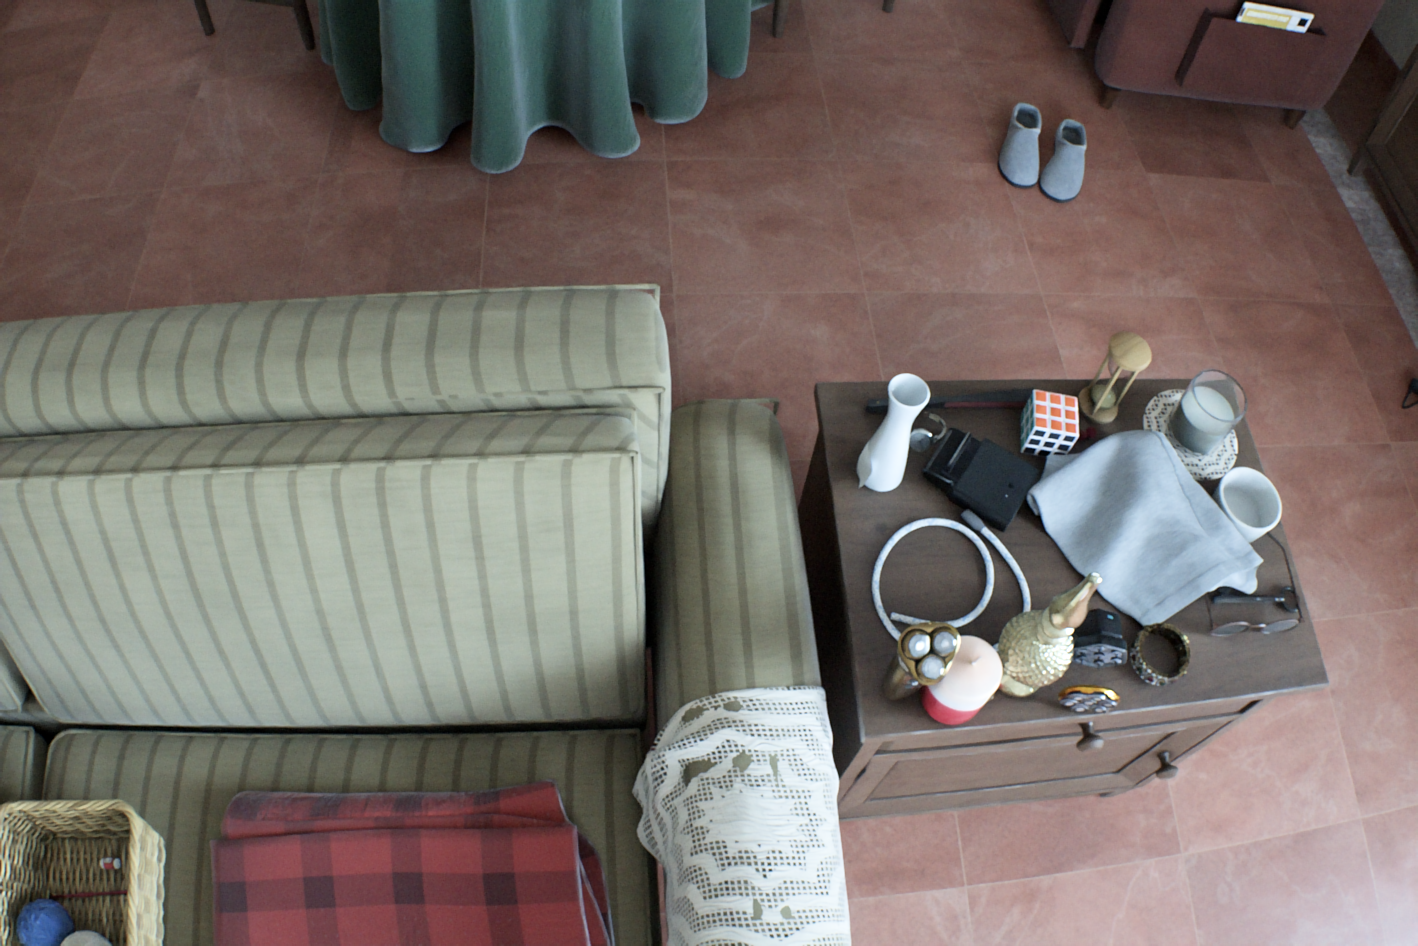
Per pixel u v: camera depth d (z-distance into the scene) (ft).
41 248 7.148
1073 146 7.839
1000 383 4.407
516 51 6.779
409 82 6.916
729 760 3.540
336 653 3.735
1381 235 8.084
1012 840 5.432
